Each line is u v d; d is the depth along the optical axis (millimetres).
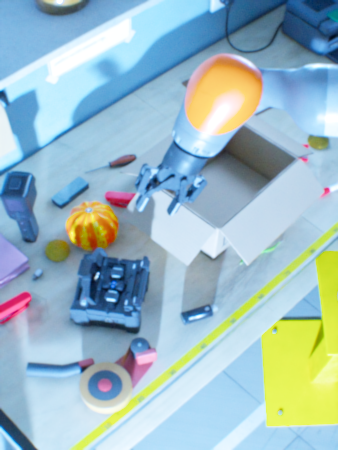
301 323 2375
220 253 1543
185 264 1532
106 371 1322
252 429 2161
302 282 2200
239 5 1925
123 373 1321
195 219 1421
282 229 1470
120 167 1690
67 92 1640
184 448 2122
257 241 1437
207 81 1045
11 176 1392
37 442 1287
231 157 1710
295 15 1908
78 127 1766
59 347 1409
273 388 2232
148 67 1825
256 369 2287
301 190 1504
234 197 1638
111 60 1676
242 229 1422
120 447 1875
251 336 2087
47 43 1070
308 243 1570
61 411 1327
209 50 1953
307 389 2230
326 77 1017
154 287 1497
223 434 2151
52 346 1410
